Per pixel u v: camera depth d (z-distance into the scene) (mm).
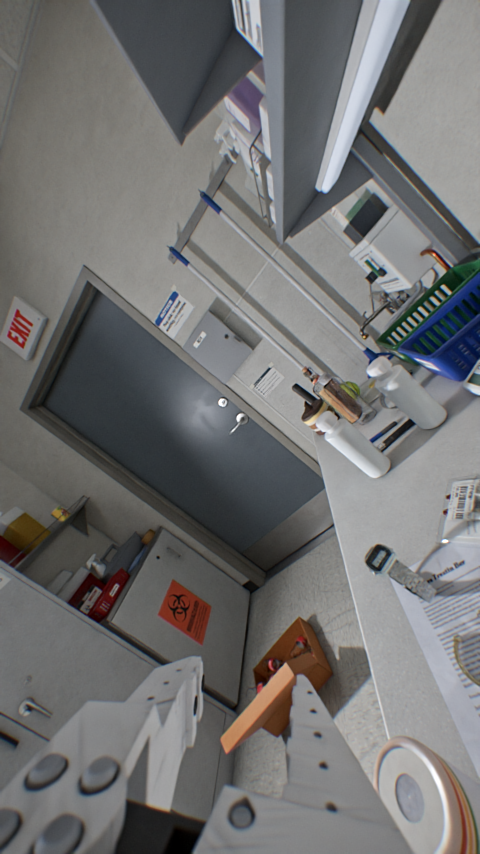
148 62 479
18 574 1333
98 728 58
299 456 1669
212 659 1640
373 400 712
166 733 73
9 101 1224
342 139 402
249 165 941
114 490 2032
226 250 1325
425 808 149
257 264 1327
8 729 1006
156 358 1681
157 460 1972
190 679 96
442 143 508
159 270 1408
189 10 477
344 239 1219
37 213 1398
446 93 435
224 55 591
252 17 230
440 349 464
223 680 1598
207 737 1365
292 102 255
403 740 173
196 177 1235
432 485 396
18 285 1557
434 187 606
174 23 471
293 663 1106
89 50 1131
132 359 1709
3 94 1196
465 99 422
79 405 1901
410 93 477
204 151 1196
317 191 631
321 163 485
